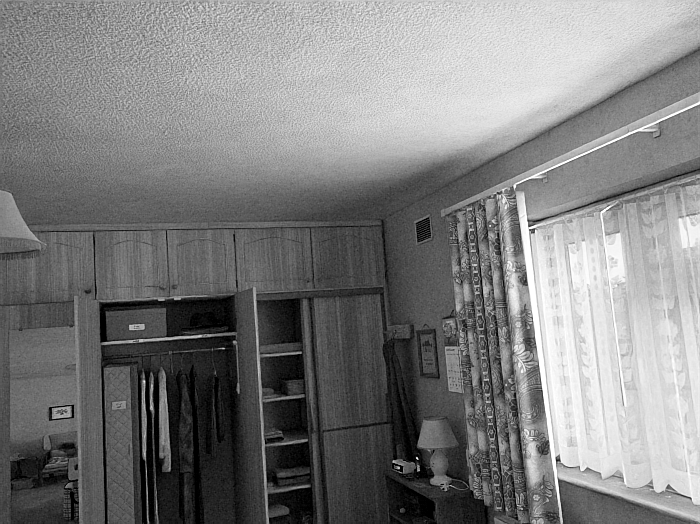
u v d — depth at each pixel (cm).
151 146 236.6
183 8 141.3
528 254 257.0
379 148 261.6
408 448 389.7
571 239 253.0
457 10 151.5
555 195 252.6
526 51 177.9
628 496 217.7
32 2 135.0
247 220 398.8
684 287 201.9
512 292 258.9
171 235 385.0
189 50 161.6
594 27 166.6
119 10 140.3
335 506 399.5
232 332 394.7
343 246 420.3
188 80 179.8
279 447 448.4
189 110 202.9
